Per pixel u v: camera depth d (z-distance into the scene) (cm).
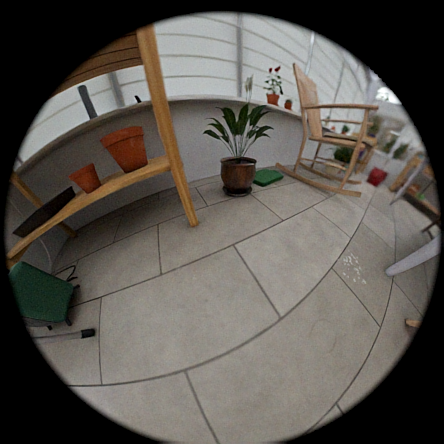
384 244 32.7
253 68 42.3
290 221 48.9
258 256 37.8
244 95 58.5
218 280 32.9
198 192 72.1
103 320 21.6
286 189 71.5
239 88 54.2
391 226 40.8
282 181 81.4
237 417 8.4
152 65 9.0
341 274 28.7
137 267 36.1
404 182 71.1
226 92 53.7
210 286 31.7
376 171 89.5
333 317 20.6
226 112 30.6
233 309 26.8
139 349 18.3
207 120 58.2
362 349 11.8
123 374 12.7
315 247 38.0
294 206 57.2
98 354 14.3
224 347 20.3
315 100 54.9
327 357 14.2
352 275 27.4
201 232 47.0
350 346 13.8
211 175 91.6
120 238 47.1
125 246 43.4
